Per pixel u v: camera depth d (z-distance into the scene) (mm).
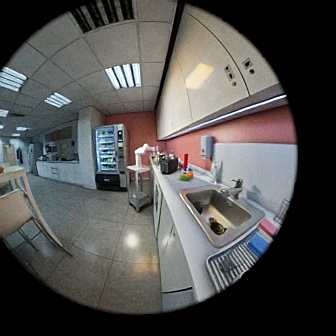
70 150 2826
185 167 906
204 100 384
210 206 465
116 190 2134
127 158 2391
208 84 298
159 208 729
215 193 460
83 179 2193
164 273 231
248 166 269
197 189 533
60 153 2908
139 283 228
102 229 914
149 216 1227
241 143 326
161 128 1894
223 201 361
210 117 463
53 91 904
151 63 788
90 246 594
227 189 278
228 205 316
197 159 982
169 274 174
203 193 504
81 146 2078
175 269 155
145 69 917
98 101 1795
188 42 239
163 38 369
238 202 249
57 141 2865
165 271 232
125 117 2789
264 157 152
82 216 1103
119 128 1952
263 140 157
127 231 921
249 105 159
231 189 268
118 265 417
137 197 1327
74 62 544
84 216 1114
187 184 649
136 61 755
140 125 2777
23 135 2264
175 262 185
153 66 845
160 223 662
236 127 361
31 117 1306
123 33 319
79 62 578
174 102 908
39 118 1594
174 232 302
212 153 669
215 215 362
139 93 1627
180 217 312
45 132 2918
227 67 128
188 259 113
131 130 2823
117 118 2817
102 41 377
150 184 1484
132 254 566
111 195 1939
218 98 267
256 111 160
